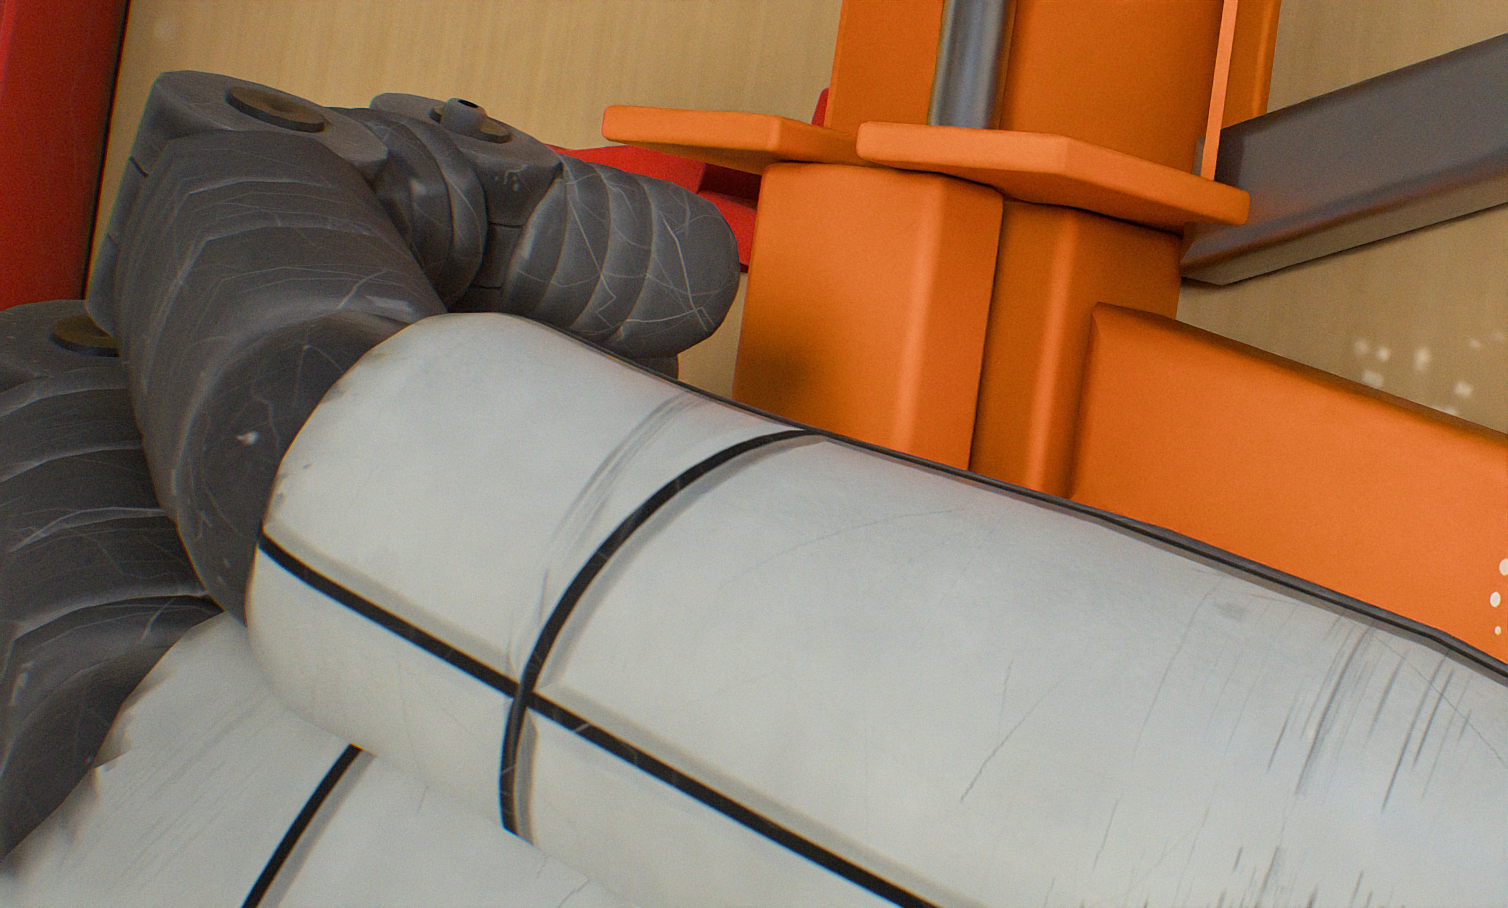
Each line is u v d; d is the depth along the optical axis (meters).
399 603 0.090
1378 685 0.088
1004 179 0.249
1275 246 0.269
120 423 0.130
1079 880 0.083
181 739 0.097
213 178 0.117
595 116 0.347
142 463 0.126
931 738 0.085
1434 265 0.279
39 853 0.097
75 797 0.098
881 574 0.089
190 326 0.106
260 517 0.096
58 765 0.101
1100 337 0.273
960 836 0.084
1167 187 0.252
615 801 0.088
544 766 0.089
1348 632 0.090
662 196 0.158
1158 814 0.084
